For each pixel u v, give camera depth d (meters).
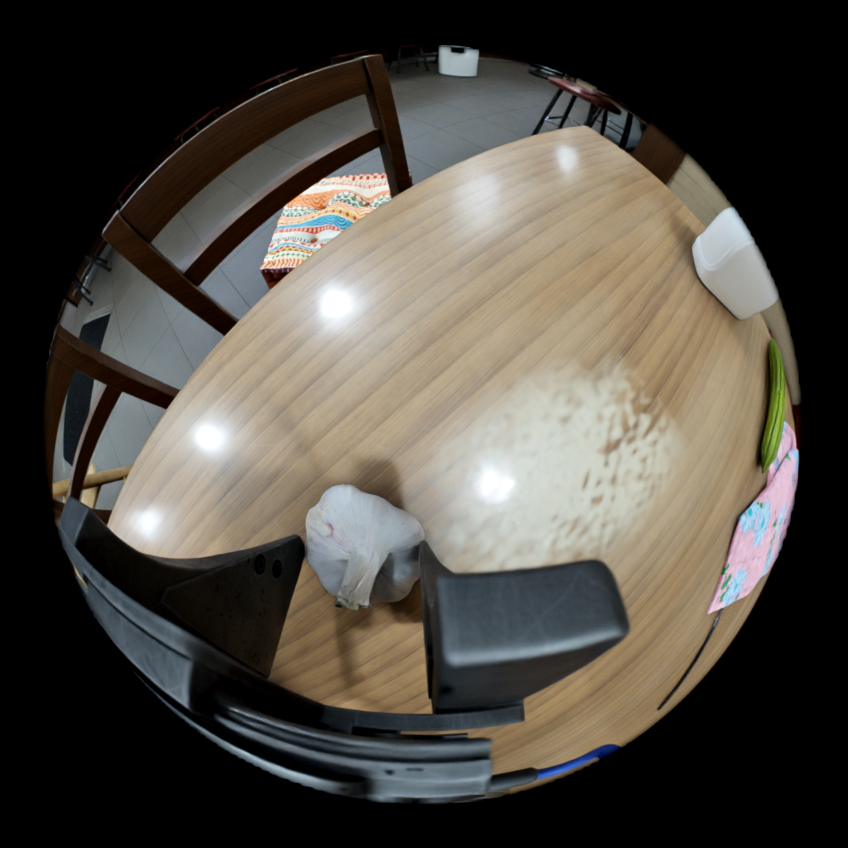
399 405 0.176
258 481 0.172
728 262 0.134
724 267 0.143
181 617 0.052
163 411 0.911
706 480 0.169
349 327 0.181
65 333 0.151
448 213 0.190
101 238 0.817
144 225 0.190
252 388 0.178
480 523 0.169
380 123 0.316
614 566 0.165
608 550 0.166
